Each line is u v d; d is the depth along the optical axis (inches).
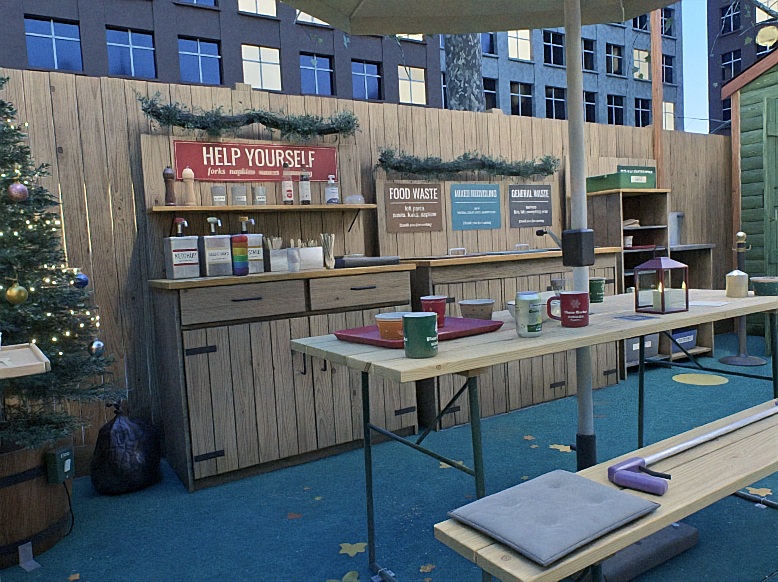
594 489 46.54
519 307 59.26
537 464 103.80
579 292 66.32
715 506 84.31
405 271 119.74
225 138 122.23
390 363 50.13
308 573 72.73
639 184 163.94
